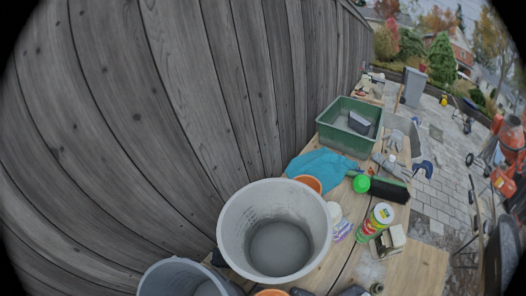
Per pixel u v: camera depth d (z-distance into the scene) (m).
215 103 0.384
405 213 0.448
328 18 0.687
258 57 0.433
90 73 0.126
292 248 0.464
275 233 0.513
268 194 0.431
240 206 0.400
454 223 0.744
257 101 0.510
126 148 0.239
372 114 0.856
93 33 0.091
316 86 0.848
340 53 0.991
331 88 1.094
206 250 0.562
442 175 1.217
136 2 0.120
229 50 0.345
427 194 1.142
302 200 0.401
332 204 0.465
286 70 0.569
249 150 0.571
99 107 0.166
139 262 0.307
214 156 0.448
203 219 0.497
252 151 0.587
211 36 0.288
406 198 0.447
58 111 0.091
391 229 0.330
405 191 0.464
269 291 0.317
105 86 0.162
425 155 1.524
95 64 0.127
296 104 0.727
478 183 0.810
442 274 0.482
